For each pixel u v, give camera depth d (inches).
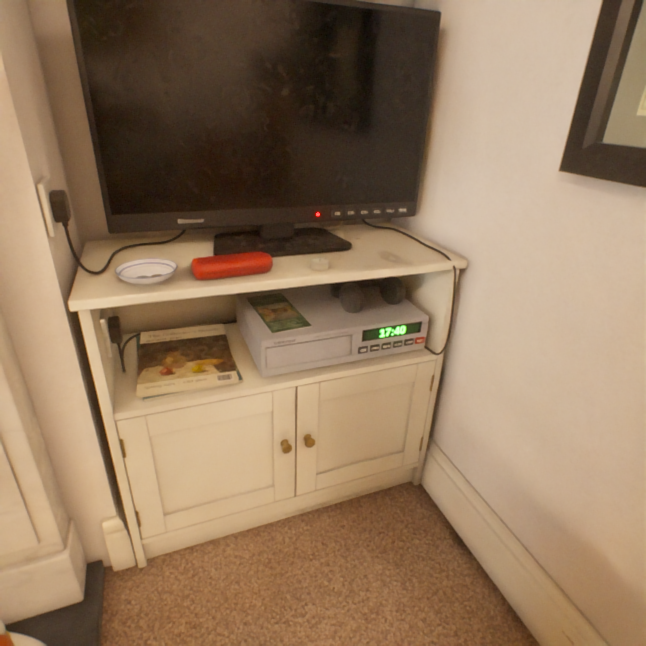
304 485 46.18
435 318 44.60
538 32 31.23
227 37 32.90
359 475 48.72
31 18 34.07
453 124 40.83
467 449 45.41
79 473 37.27
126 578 41.82
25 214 27.87
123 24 30.38
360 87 37.99
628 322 27.96
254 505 44.76
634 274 27.21
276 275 35.25
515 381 37.81
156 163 34.79
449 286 41.77
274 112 36.34
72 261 36.78
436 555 45.25
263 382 39.34
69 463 36.52
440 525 48.47
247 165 37.36
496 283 38.38
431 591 41.90
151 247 40.20
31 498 32.90
